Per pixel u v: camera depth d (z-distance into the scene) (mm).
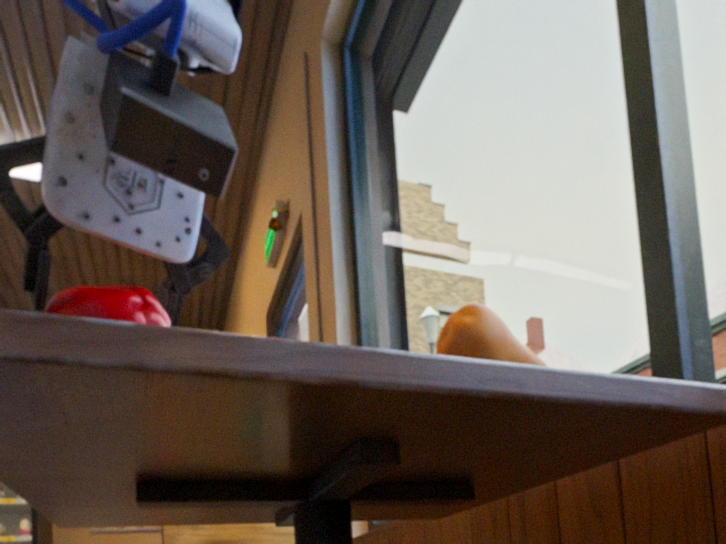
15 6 2406
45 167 374
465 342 478
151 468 584
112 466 564
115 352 339
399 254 2179
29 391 364
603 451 668
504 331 489
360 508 961
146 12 298
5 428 430
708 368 798
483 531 1137
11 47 2558
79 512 797
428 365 423
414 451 598
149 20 298
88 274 4302
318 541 702
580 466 747
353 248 2033
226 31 332
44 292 414
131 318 417
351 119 2047
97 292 415
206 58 341
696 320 798
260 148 3235
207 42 329
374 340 2004
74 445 486
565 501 904
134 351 343
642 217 831
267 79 2827
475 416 492
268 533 1506
